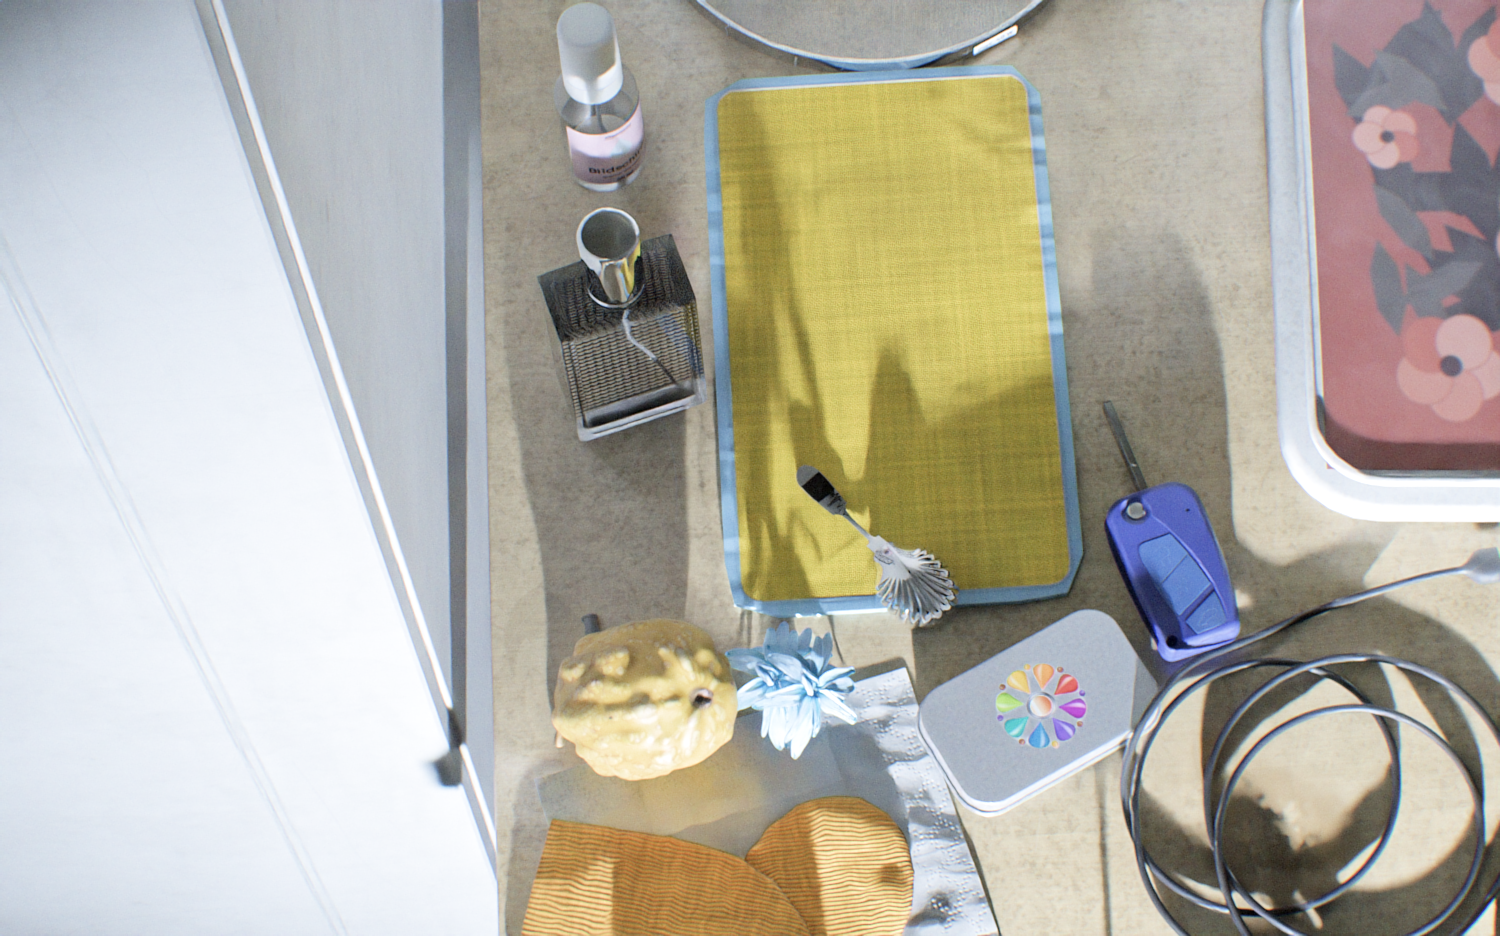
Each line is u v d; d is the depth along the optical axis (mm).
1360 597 1495
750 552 1513
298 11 1154
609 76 1507
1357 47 1556
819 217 1575
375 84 1365
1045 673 1471
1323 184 1529
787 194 1580
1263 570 1506
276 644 1391
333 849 1631
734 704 1447
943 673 1493
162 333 1137
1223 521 1516
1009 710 1464
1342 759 1472
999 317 1552
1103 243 1569
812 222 1574
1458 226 1519
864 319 1554
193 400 1184
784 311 1557
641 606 1509
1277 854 1456
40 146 1022
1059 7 1618
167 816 1602
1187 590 1487
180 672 1436
